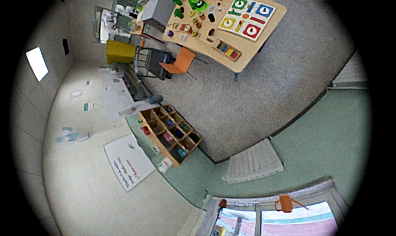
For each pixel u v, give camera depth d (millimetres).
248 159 857
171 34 565
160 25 676
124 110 1330
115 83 1783
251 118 1033
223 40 401
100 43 1446
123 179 708
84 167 456
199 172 1428
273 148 667
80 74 1040
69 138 398
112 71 1869
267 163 551
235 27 302
